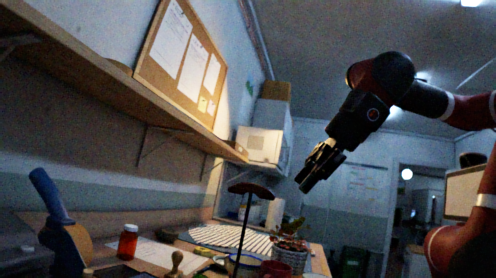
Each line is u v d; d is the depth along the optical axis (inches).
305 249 31.51
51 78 21.61
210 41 53.68
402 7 60.10
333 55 93.14
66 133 24.32
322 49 91.01
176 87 43.70
